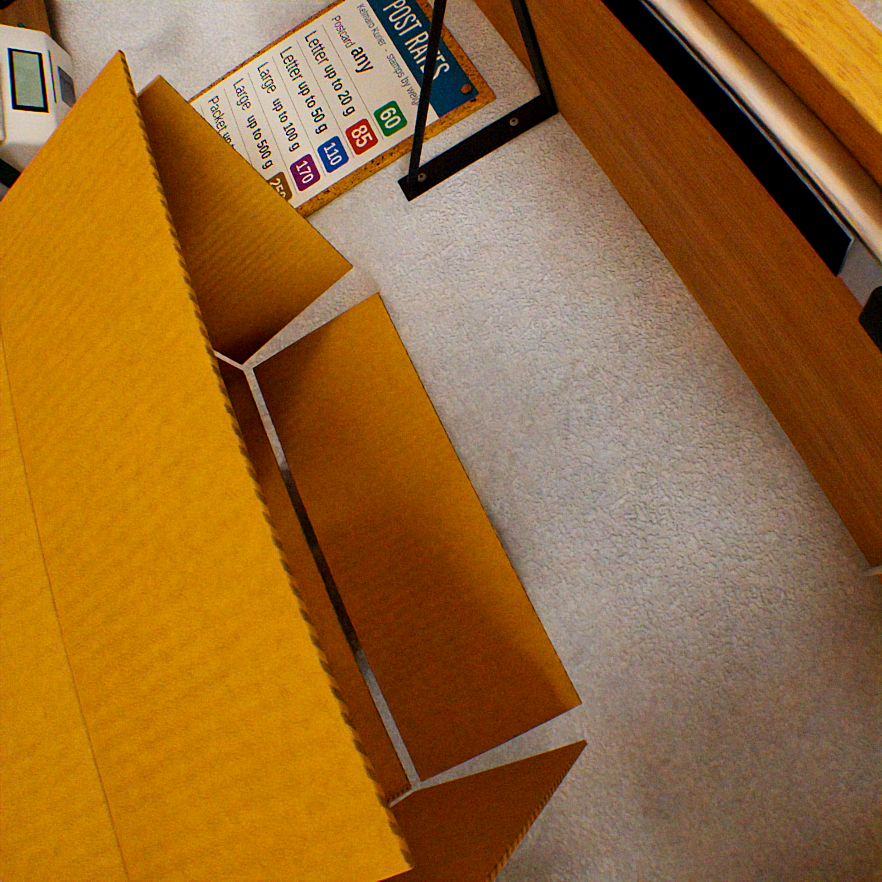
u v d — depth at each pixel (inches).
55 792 7.81
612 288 20.08
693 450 18.20
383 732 15.00
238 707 6.63
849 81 7.15
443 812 11.03
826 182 7.60
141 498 7.72
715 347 18.81
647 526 17.96
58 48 25.02
